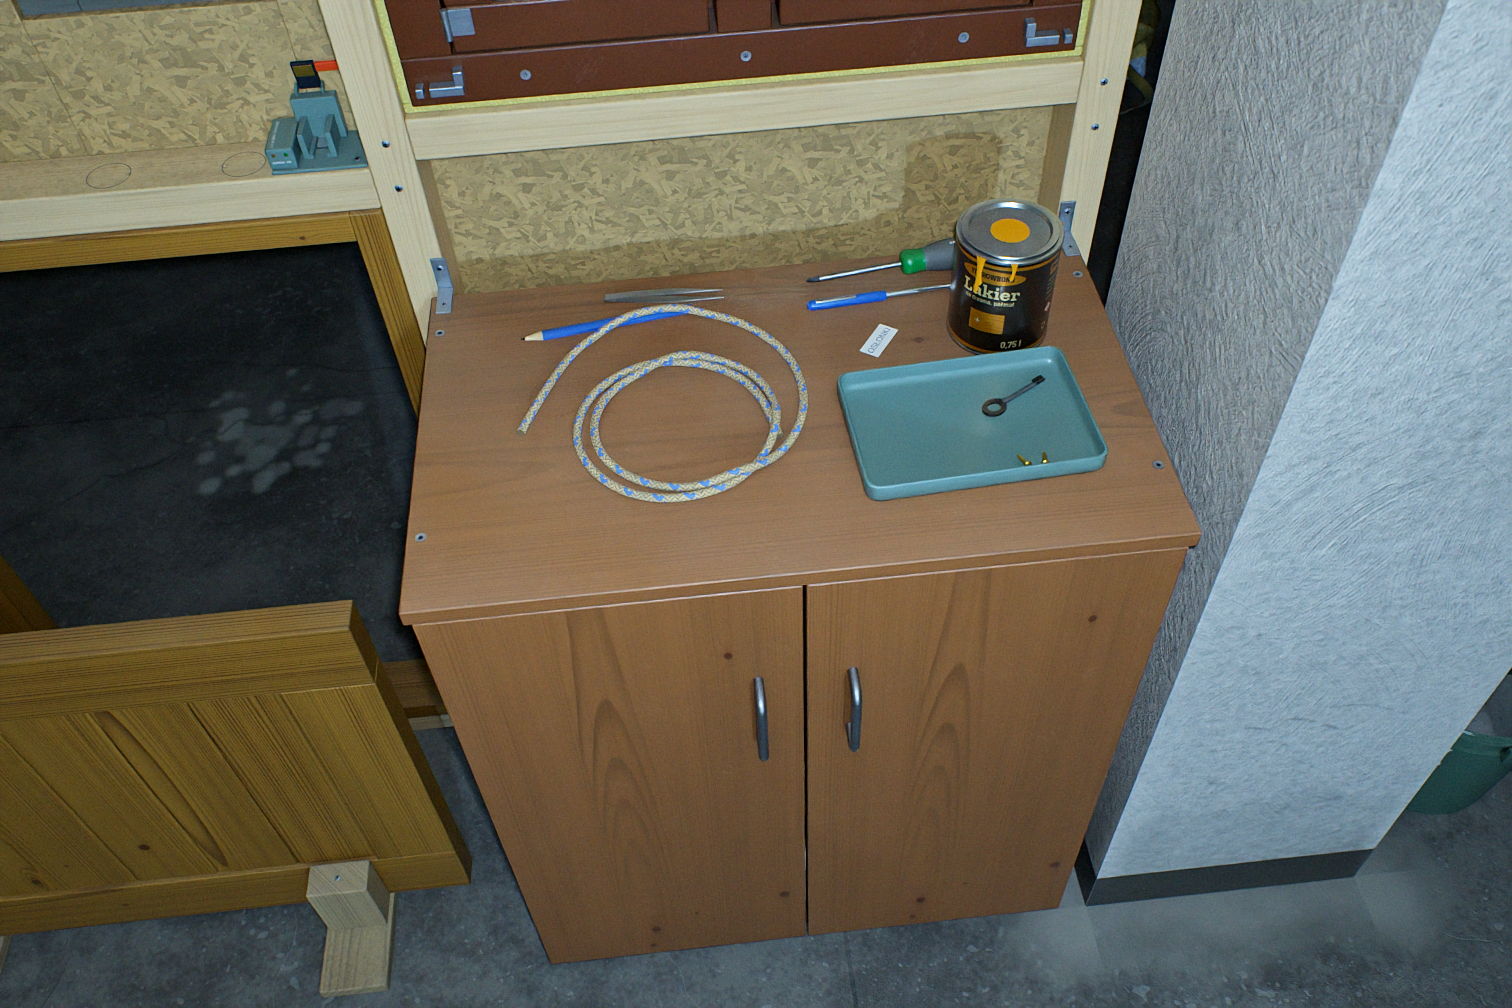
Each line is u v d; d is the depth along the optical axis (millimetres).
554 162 1315
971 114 1321
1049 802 1443
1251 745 1447
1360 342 970
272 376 2527
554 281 1431
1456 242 903
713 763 1301
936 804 1420
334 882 1675
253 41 1186
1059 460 1140
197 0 2969
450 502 1137
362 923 1740
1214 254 1123
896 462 1146
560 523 1116
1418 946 1703
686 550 1091
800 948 1731
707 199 1368
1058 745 1344
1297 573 1196
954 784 1388
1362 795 1575
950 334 1255
